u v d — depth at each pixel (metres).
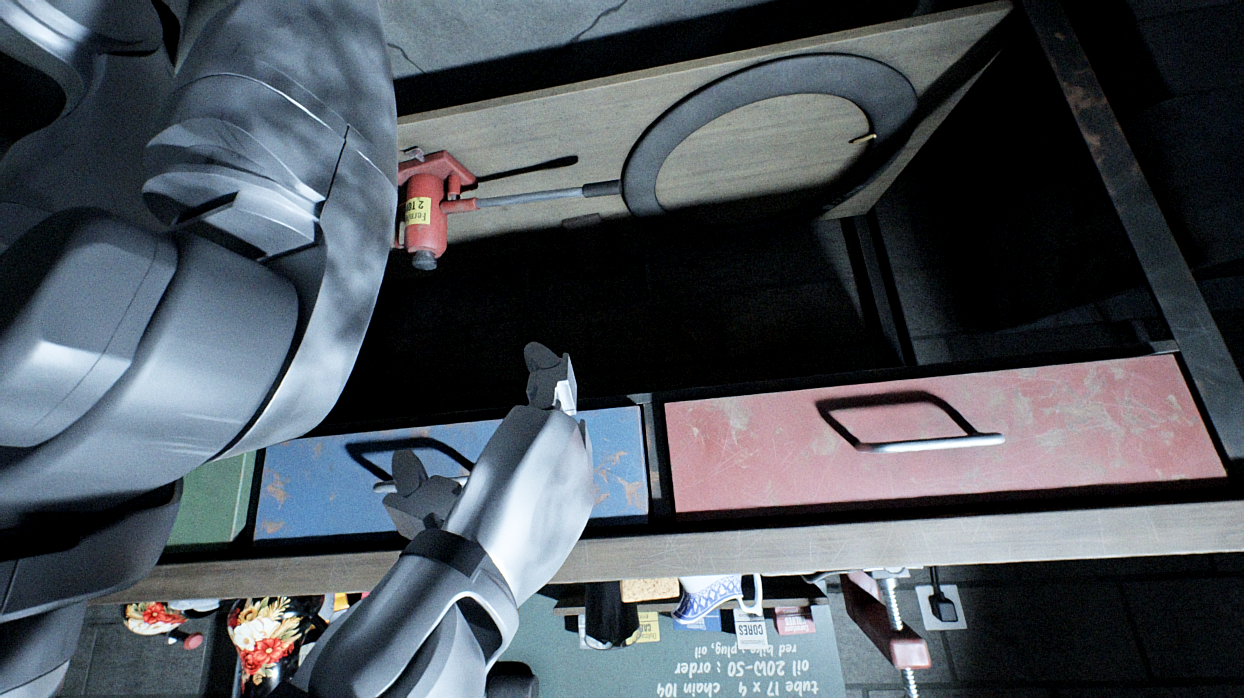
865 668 0.866
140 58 0.337
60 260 0.131
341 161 0.225
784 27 0.772
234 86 0.193
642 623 0.879
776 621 0.847
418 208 0.701
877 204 1.115
